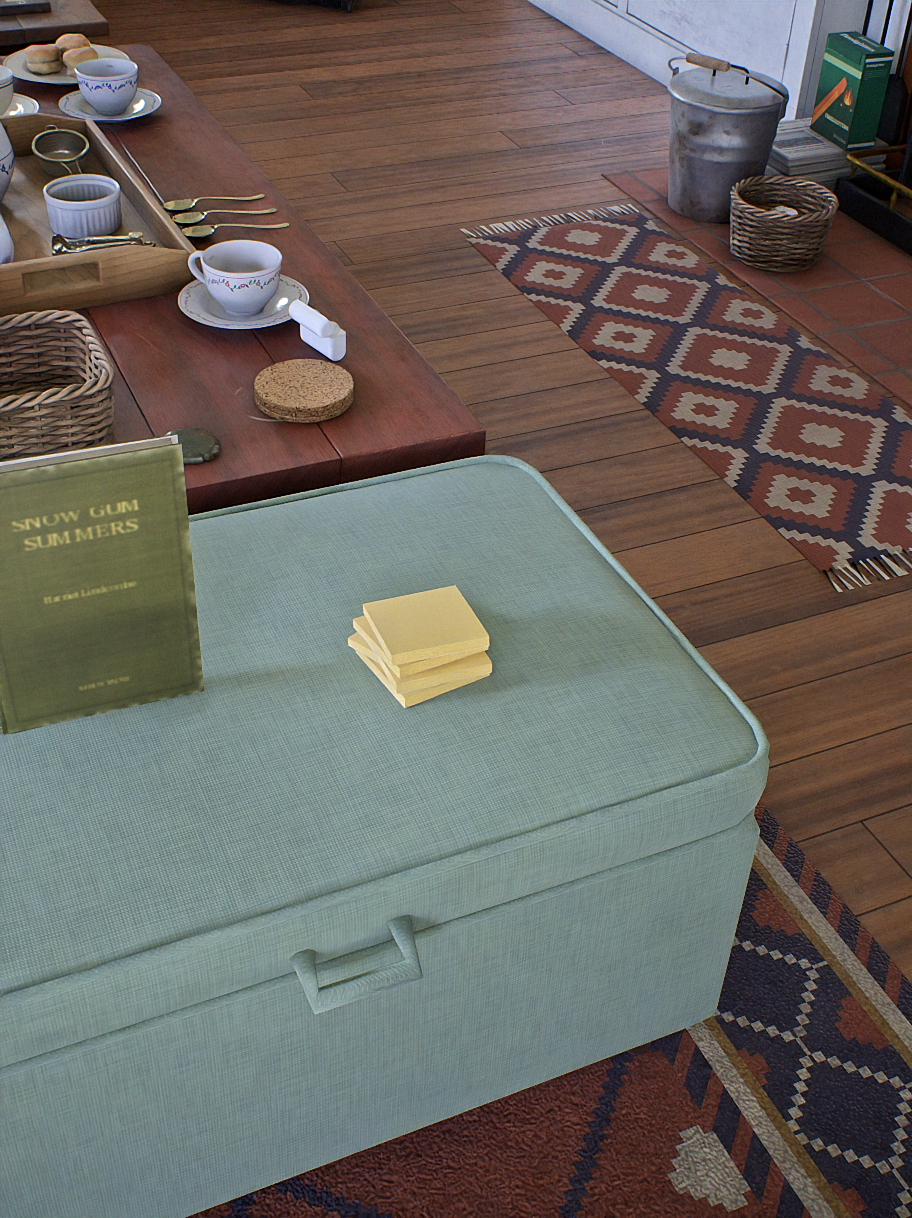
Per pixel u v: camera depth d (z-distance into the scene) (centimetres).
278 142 311.8
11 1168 97.3
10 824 97.0
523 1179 122.0
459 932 103.3
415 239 274.4
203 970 92.8
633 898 110.0
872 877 151.1
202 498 133.5
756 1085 130.1
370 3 397.5
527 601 119.0
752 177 273.1
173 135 202.5
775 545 198.5
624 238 277.4
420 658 105.4
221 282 153.8
